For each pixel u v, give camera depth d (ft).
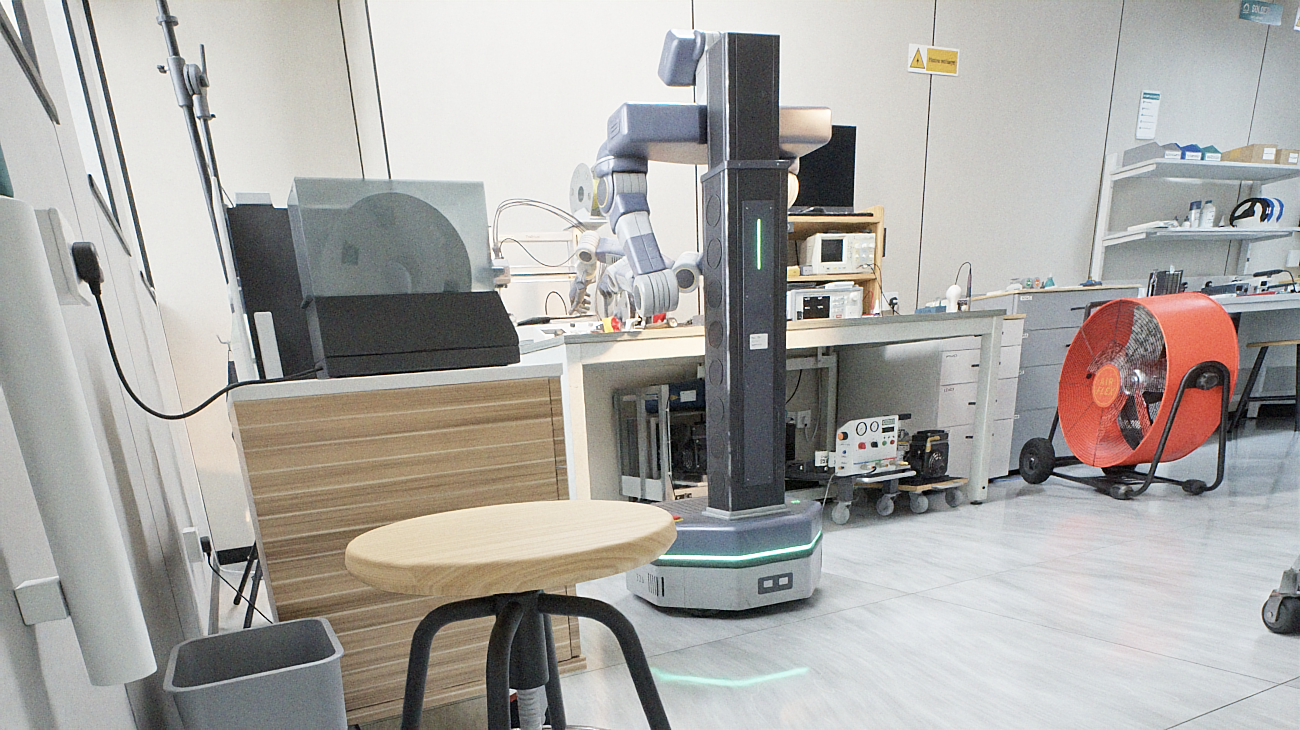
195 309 9.446
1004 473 11.253
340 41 9.341
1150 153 12.704
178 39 8.702
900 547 7.869
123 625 1.612
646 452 10.176
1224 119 14.135
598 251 6.900
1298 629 4.743
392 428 3.293
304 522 3.245
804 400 11.900
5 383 1.438
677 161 5.777
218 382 9.753
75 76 6.004
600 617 2.335
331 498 3.265
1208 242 14.848
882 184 11.460
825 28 10.438
